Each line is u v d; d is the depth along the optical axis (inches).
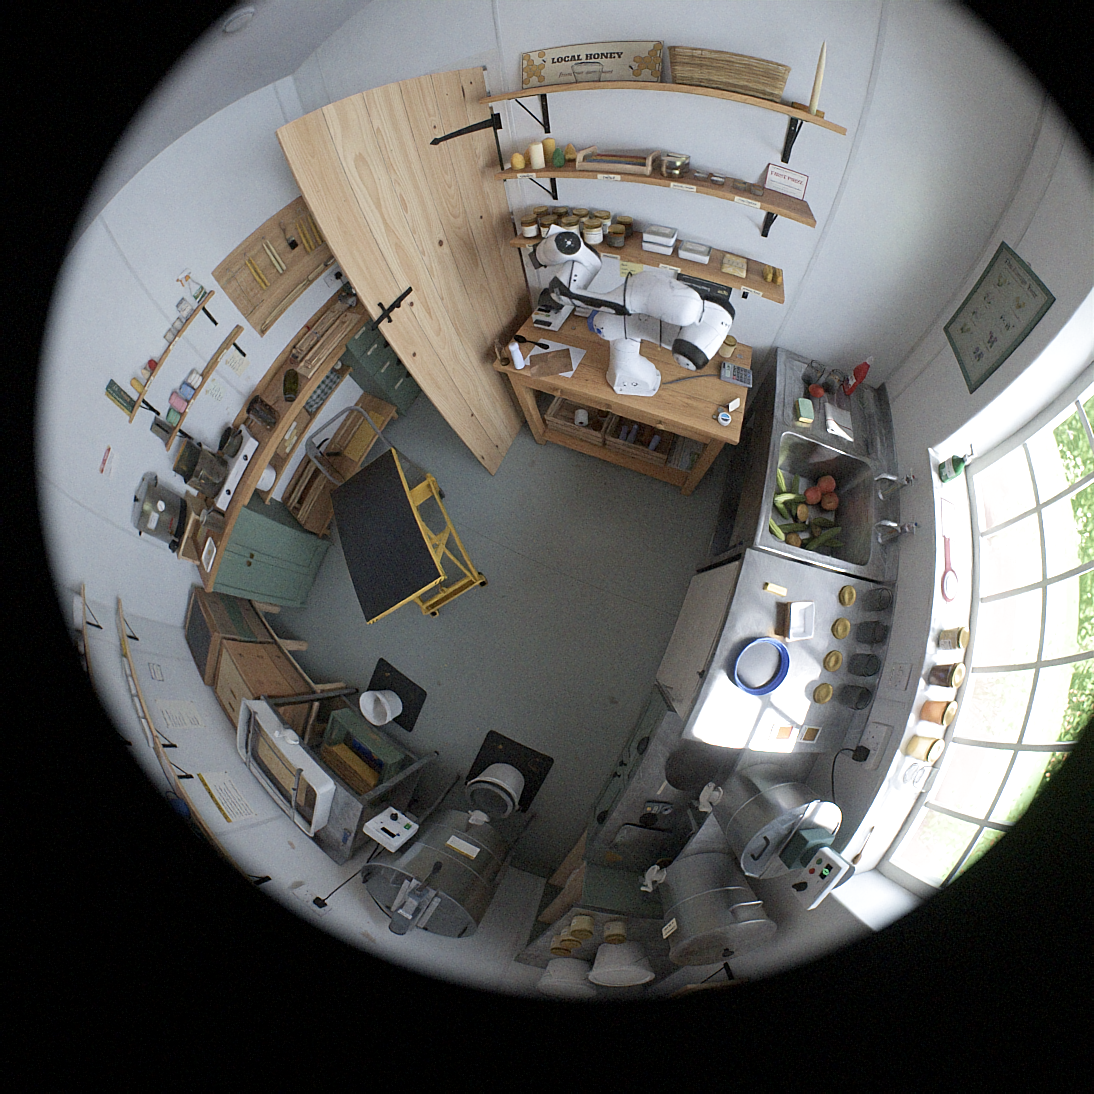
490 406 65.53
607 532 69.49
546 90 21.22
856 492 41.02
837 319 40.57
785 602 30.85
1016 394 14.44
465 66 22.48
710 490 73.31
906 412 36.11
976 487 23.45
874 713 18.78
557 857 27.65
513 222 112.67
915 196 18.65
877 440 40.84
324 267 54.73
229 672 21.84
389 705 43.29
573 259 30.31
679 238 42.16
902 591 25.84
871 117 14.31
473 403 59.23
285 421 46.29
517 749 44.68
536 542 68.72
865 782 12.00
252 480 39.69
